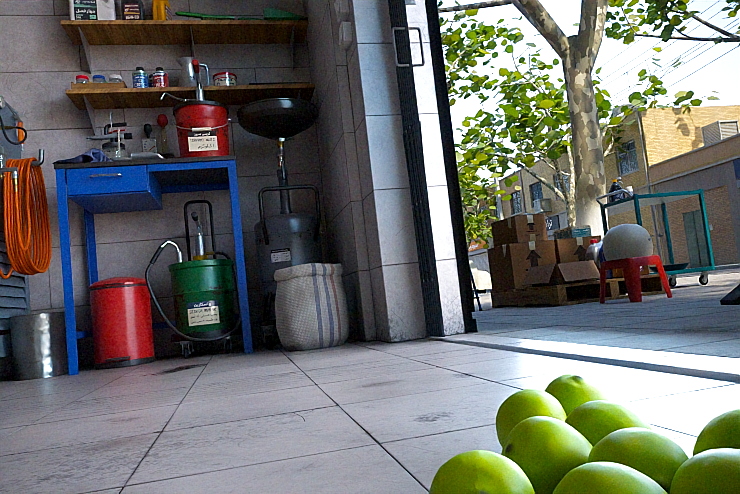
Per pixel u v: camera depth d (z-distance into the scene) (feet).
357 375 4.416
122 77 9.690
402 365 4.735
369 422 2.677
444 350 5.561
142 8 9.452
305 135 10.257
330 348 7.378
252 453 2.336
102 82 9.202
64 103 9.452
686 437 1.906
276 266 8.636
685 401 2.409
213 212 9.784
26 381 7.458
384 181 7.353
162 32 9.447
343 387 3.876
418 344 6.539
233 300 8.871
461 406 2.811
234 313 8.897
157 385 5.267
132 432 3.091
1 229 8.148
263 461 2.193
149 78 9.488
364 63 7.457
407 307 7.250
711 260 14.729
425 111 7.570
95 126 9.485
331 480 1.865
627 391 2.735
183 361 7.944
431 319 7.030
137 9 9.412
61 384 6.456
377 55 7.507
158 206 9.224
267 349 8.503
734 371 2.942
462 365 4.321
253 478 1.984
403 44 7.139
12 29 9.399
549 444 1.359
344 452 2.194
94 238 9.298
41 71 9.428
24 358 7.702
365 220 7.904
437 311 6.789
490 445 2.070
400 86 7.410
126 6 9.390
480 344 5.620
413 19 7.666
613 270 12.796
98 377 6.850
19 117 8.882
